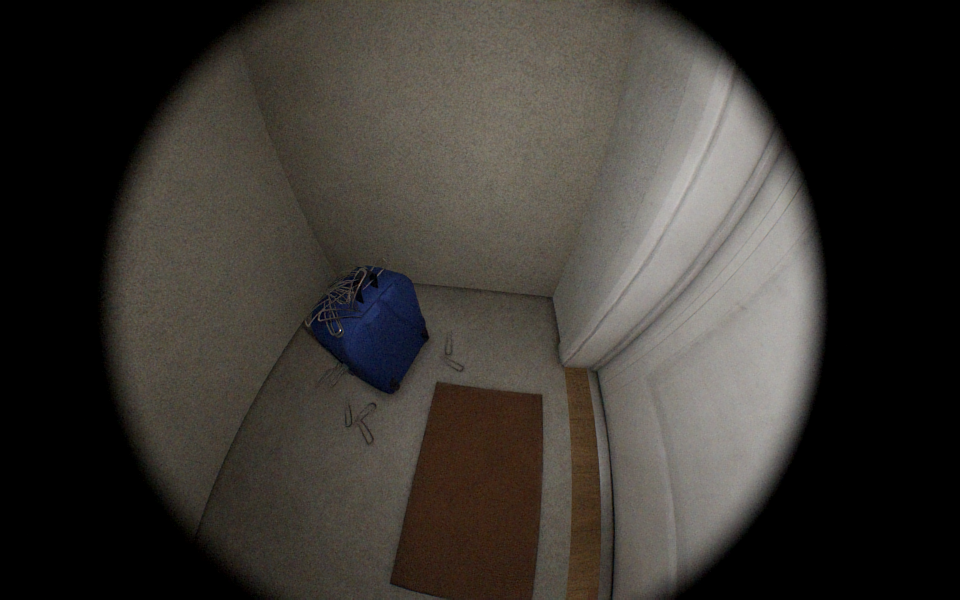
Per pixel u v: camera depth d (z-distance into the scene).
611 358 0.636
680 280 0.345
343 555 0.327
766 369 0.141
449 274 1.042
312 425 0.605
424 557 0.345
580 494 0.448
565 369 0.757
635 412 0.459
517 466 0.524
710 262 0.276
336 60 0.361
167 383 0.296
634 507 0.324
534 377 0.744
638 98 0.287
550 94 0.406
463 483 0.500
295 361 0.789
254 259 0.635
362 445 0.576
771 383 0.127
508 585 0.283
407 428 0.625
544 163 0.569
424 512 0.436
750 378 0.167
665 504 0.244
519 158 0.574
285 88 0.406
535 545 0.357
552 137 0.500
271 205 0.663
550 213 0.701
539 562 0.326
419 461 0.542
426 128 0.540
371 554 0.343
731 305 0.225
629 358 0.543
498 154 0.577
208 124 0.296
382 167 0.658
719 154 0.154
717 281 0.259
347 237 0.947
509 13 0.255
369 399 0.692
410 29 0.306
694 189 0.211
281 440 0.547
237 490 0.380
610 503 0.407
